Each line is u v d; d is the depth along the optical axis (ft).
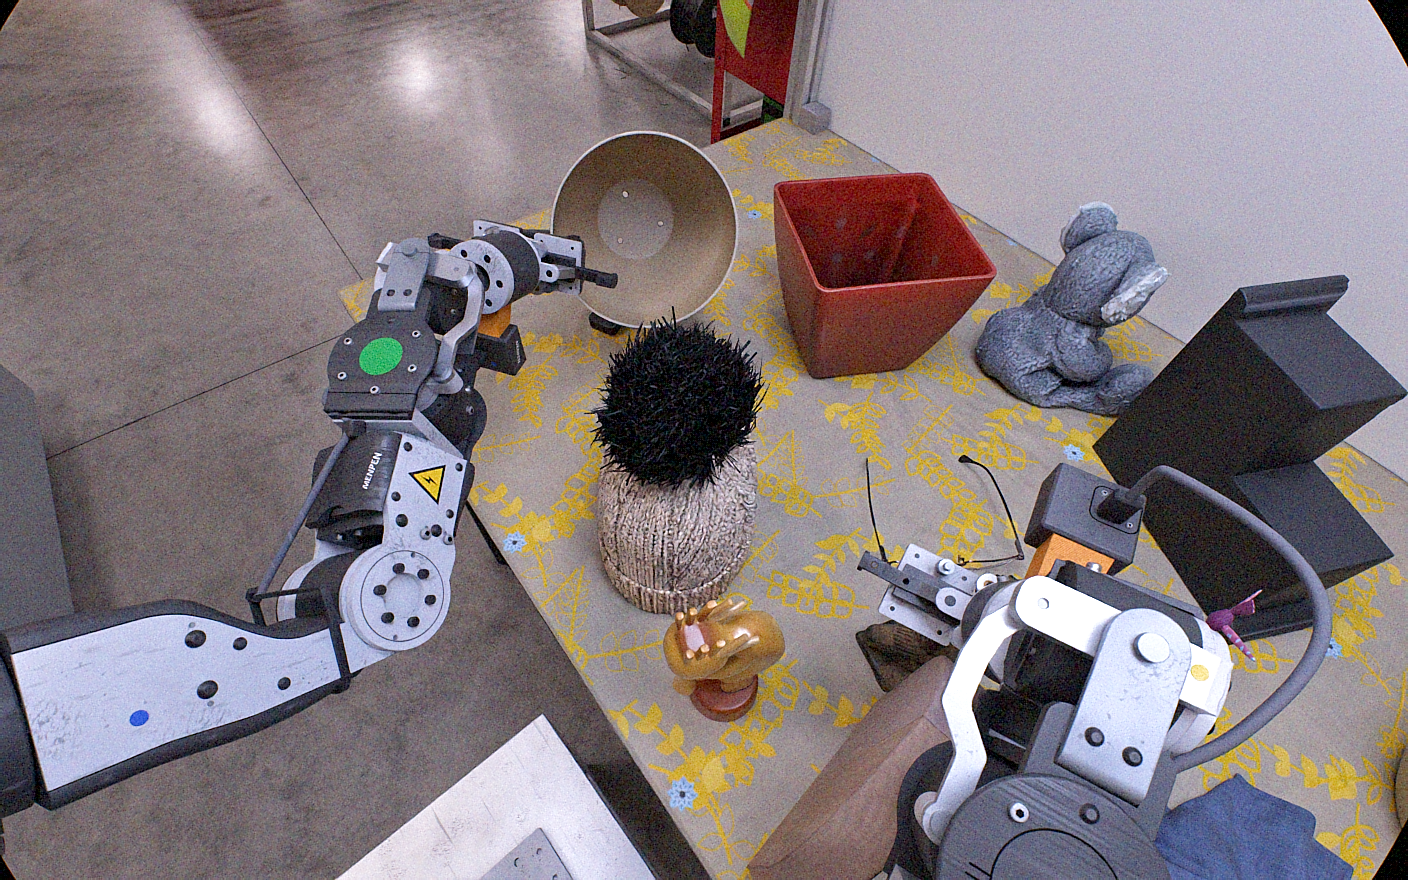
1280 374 1.579
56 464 5.230
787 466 2.189
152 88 9.103
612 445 1.319
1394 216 1.904
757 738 1.666
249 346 6.091
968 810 0.605
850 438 2.268
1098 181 2.569
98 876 3.558
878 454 2.229
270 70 9.500
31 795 0.689
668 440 1.326
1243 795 1.600
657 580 1.686
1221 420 1.756
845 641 1.828
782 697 1.730
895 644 1.684
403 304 1.239
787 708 1.713
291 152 8.157
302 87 9.203
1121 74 2.322
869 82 3.208
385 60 9.783
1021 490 2.154
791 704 1.720
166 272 6.702
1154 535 2.046
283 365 5.956
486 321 1.641
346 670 0.982
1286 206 2.123
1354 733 1.700
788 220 2.129
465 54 9.973
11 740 0.661
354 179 7.824
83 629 0.740
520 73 9.628
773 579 1.937
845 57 3.249
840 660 1.794
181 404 5.645
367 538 1.206
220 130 8.440
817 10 3.107
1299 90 1.949
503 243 1.560
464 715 4.159
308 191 7.648
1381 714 1.730
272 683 0.897
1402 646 1.850
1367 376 1.556
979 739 0.671
